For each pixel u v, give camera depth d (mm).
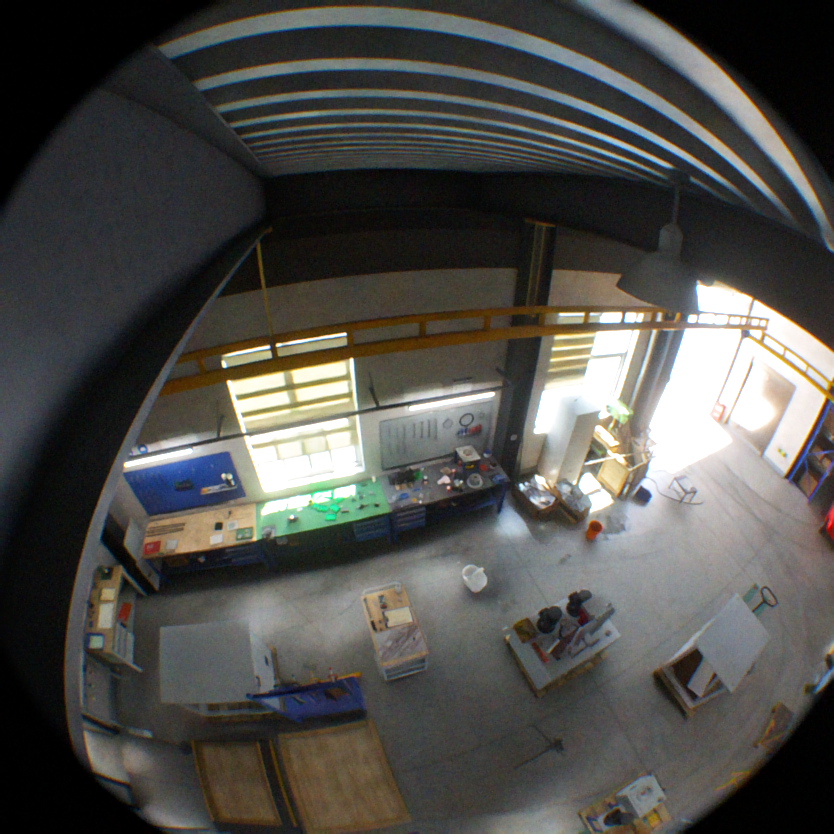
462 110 812
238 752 2684
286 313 3783
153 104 298
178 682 2636
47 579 124
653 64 267
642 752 2687
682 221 1492
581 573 5163
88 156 195
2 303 122
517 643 3991
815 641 2772
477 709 3570
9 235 103
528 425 6224
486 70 438
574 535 5784
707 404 9099
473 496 6312
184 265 657
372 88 566
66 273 226
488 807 2451
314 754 2903
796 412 5977
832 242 482
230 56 285
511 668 4009
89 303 285
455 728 3371
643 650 3959
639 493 6397
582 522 6007
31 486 169
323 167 2482
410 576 5207
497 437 5987
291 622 4470
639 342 5994
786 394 6359
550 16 217
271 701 3173
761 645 2623
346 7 190
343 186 3035
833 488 5942
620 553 5412
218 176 940
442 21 245
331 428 4964
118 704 2726
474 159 2057
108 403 285
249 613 4498
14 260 125
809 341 5142
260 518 4939
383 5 197
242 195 1487
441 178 3271
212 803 1920
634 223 1841
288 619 4503
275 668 3783
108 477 204
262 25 190
